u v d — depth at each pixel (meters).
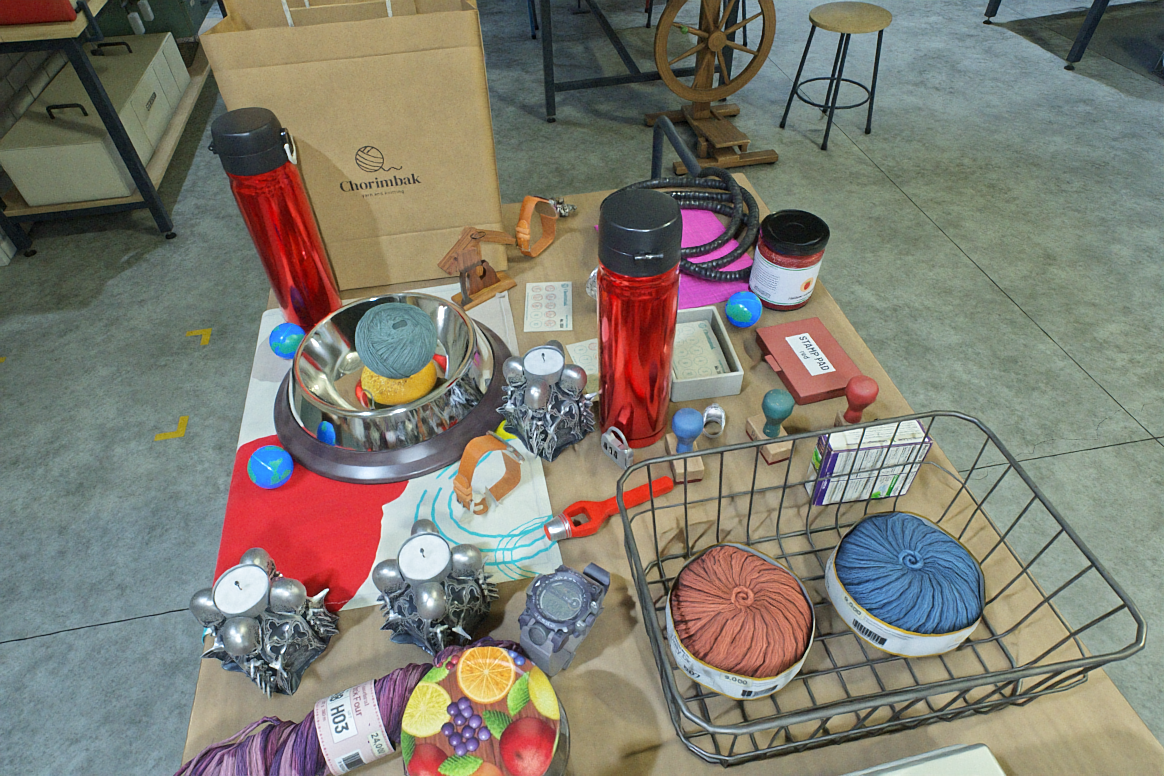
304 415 0.676
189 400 2.052
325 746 0.458
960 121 3.023
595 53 3.736
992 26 3.725
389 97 0.722
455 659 0.405
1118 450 1.778
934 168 2.766
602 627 0.557
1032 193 2.609
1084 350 2.029
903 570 0.501
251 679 0.538
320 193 0.784
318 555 0.612
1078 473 1.735
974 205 2.573
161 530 1.738
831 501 0.622
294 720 0.517
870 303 2.217
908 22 3.829
